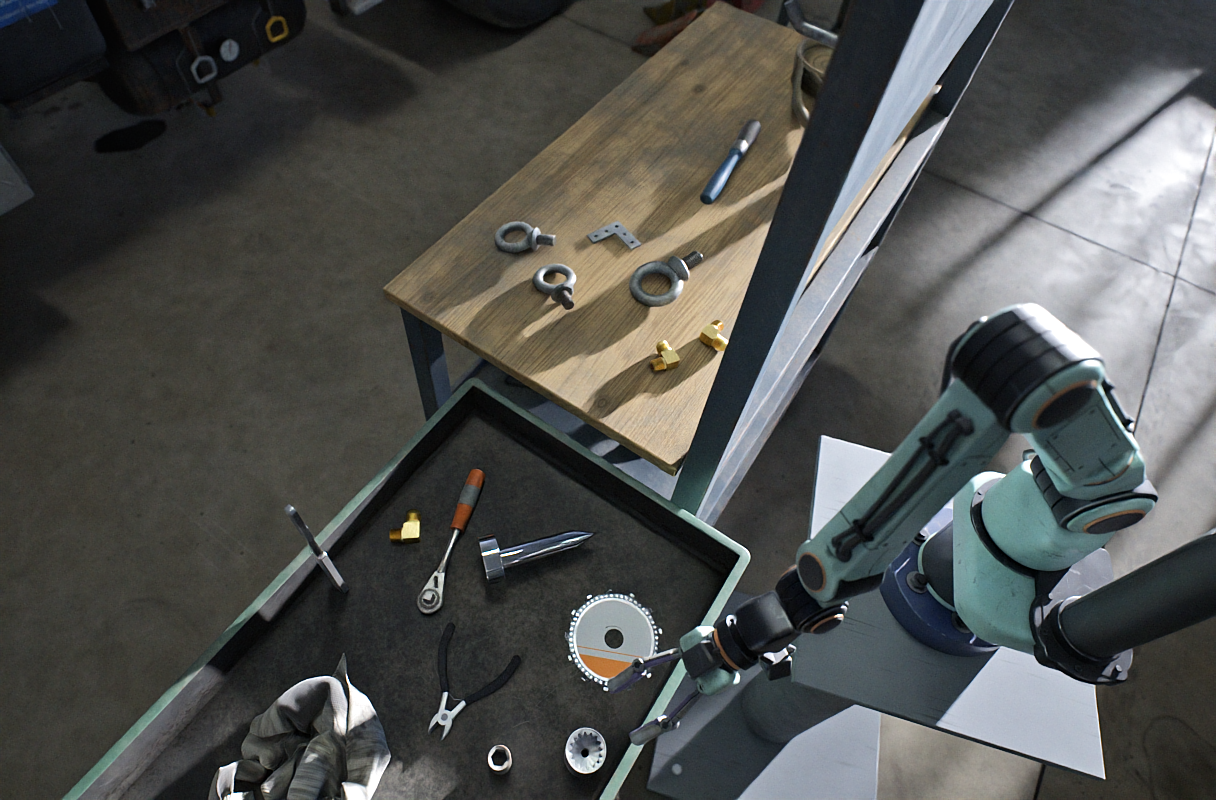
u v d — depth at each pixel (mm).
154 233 2276
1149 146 2775
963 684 834
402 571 888
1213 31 3295
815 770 1484
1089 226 2497
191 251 2240
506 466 977
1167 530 1847
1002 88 2955
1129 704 1600
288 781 729
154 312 2098
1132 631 606
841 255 1158
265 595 807
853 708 1556
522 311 1033
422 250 2287
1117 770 1522
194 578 1664
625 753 733
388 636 843
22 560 1669
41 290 2125
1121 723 1576
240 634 793
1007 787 1495
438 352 1170
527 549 865
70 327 2053
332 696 761
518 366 977
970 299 2275
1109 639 630
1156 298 2315
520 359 984
